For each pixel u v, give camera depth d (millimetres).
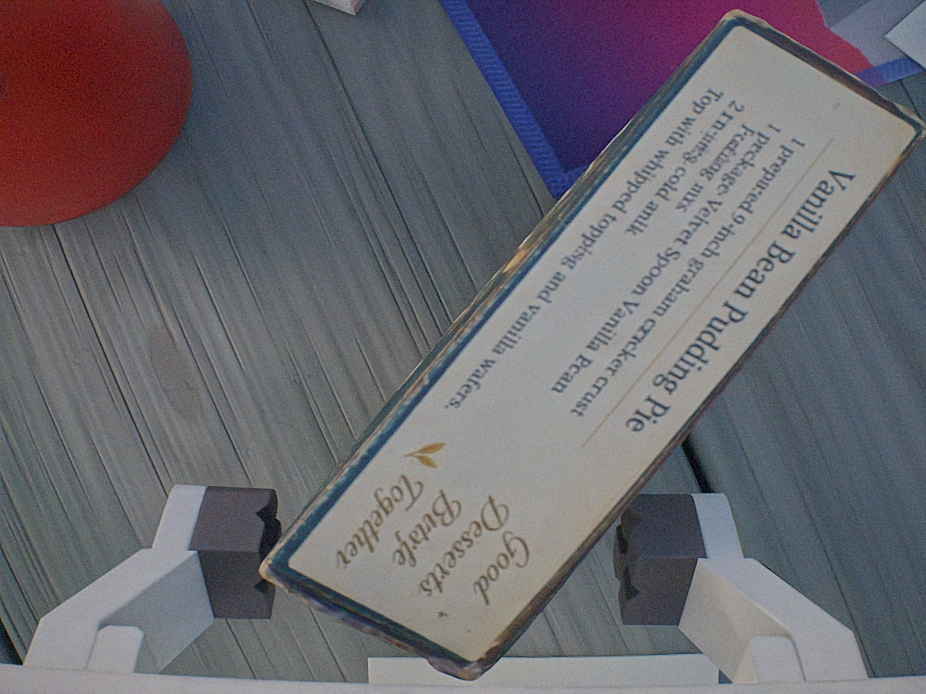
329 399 236
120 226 238
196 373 237
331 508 147
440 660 149
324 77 238
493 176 237
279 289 237
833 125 146
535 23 236
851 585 233
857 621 233
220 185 238
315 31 238
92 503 236
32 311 238
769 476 234
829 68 147
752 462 234
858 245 235
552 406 147
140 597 142
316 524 147
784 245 146
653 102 146
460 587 149
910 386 234
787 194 146
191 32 239
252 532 155
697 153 146
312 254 237
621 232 146
